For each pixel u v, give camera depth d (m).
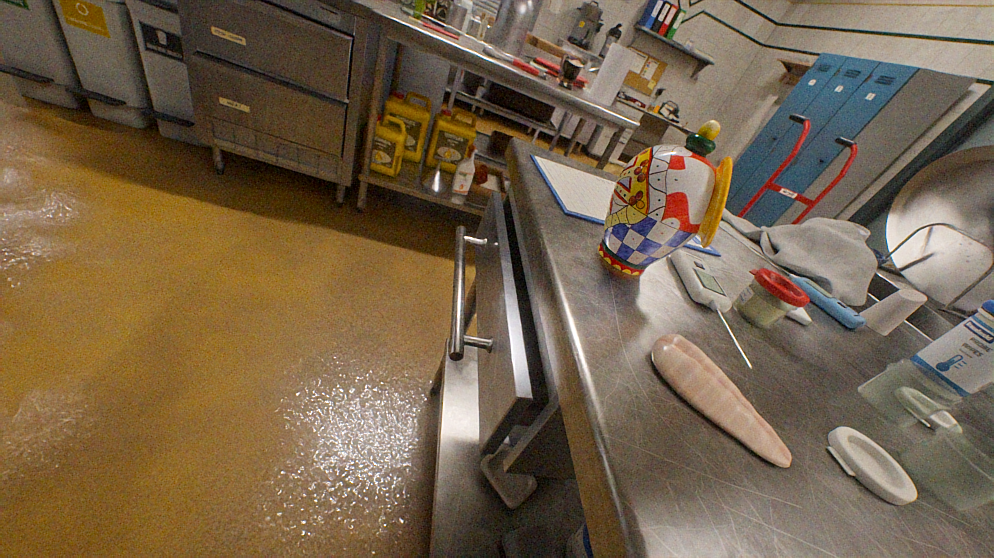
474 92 2.347
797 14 4.264
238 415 0.940
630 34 4.467
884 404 0.418
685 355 0.304
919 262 0.778
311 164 1.640
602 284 0.394
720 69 4.784
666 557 0.189
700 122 5.208
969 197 0.675
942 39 2.929
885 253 3.042
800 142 1.754
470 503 0.752
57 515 0.696
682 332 0.377
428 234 1.932
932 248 0.749
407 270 1.639
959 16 2.862
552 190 0.563
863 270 0.667
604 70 1.644
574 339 0.305
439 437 0.848
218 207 1.509
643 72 4.730
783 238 0.747
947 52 2.880
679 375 0.295
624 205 0.392
